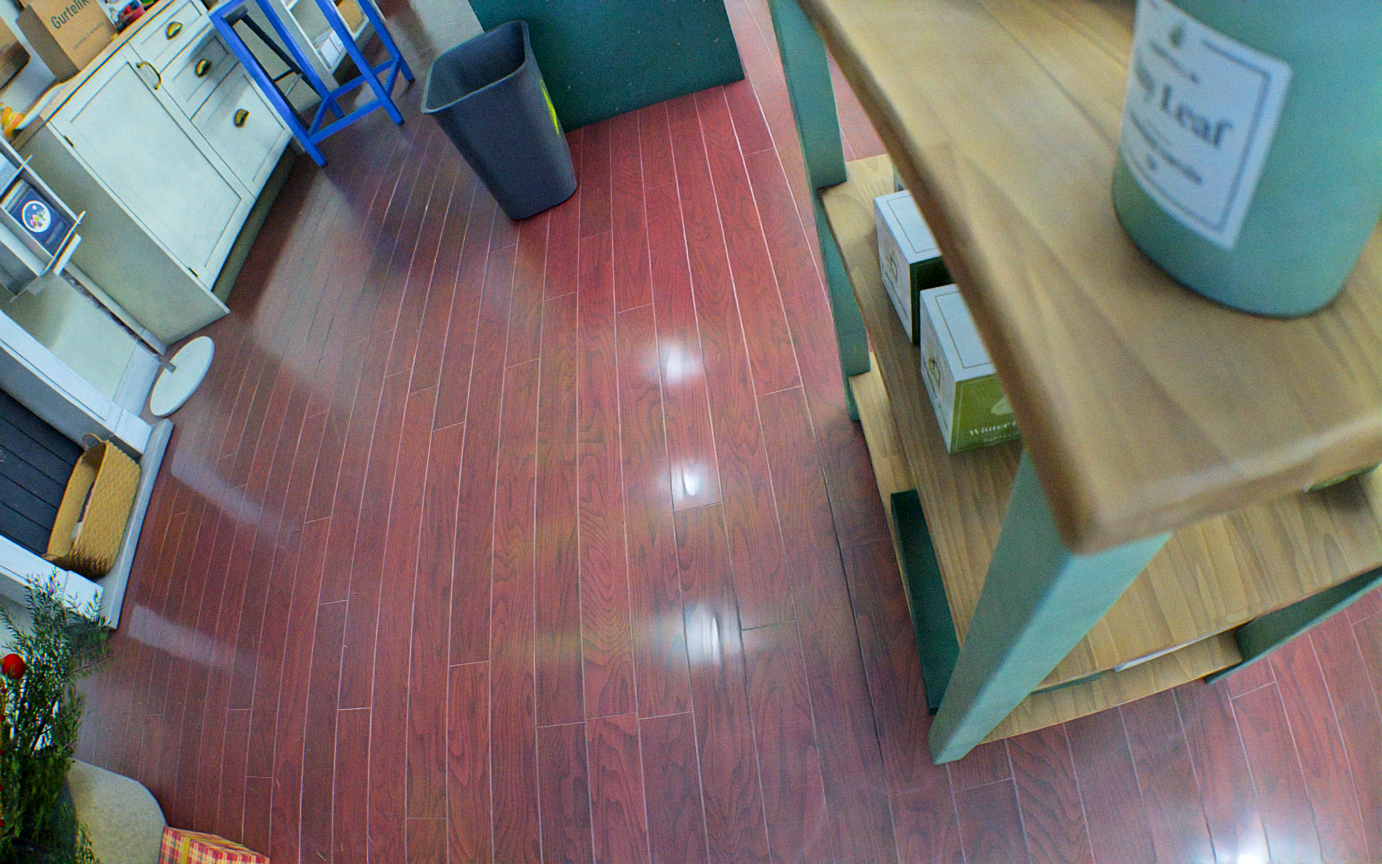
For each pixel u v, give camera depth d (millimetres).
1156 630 386
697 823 818
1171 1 91
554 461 1182
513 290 1459
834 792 795
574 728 928
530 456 1203
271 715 1067
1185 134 106
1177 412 118
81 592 1274
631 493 1106
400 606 1114
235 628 1196
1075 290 139
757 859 774
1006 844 701
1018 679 326
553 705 954
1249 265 113
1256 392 114
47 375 1274
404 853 881
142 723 1139
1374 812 533
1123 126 132
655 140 1624
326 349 1569
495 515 1158
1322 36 68
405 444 1310
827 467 1036
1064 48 188
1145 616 393
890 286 567
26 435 1317
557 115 1716
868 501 989
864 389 947
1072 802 701
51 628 894
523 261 1504
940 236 174
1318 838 554
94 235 1487
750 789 825
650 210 1473
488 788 909
